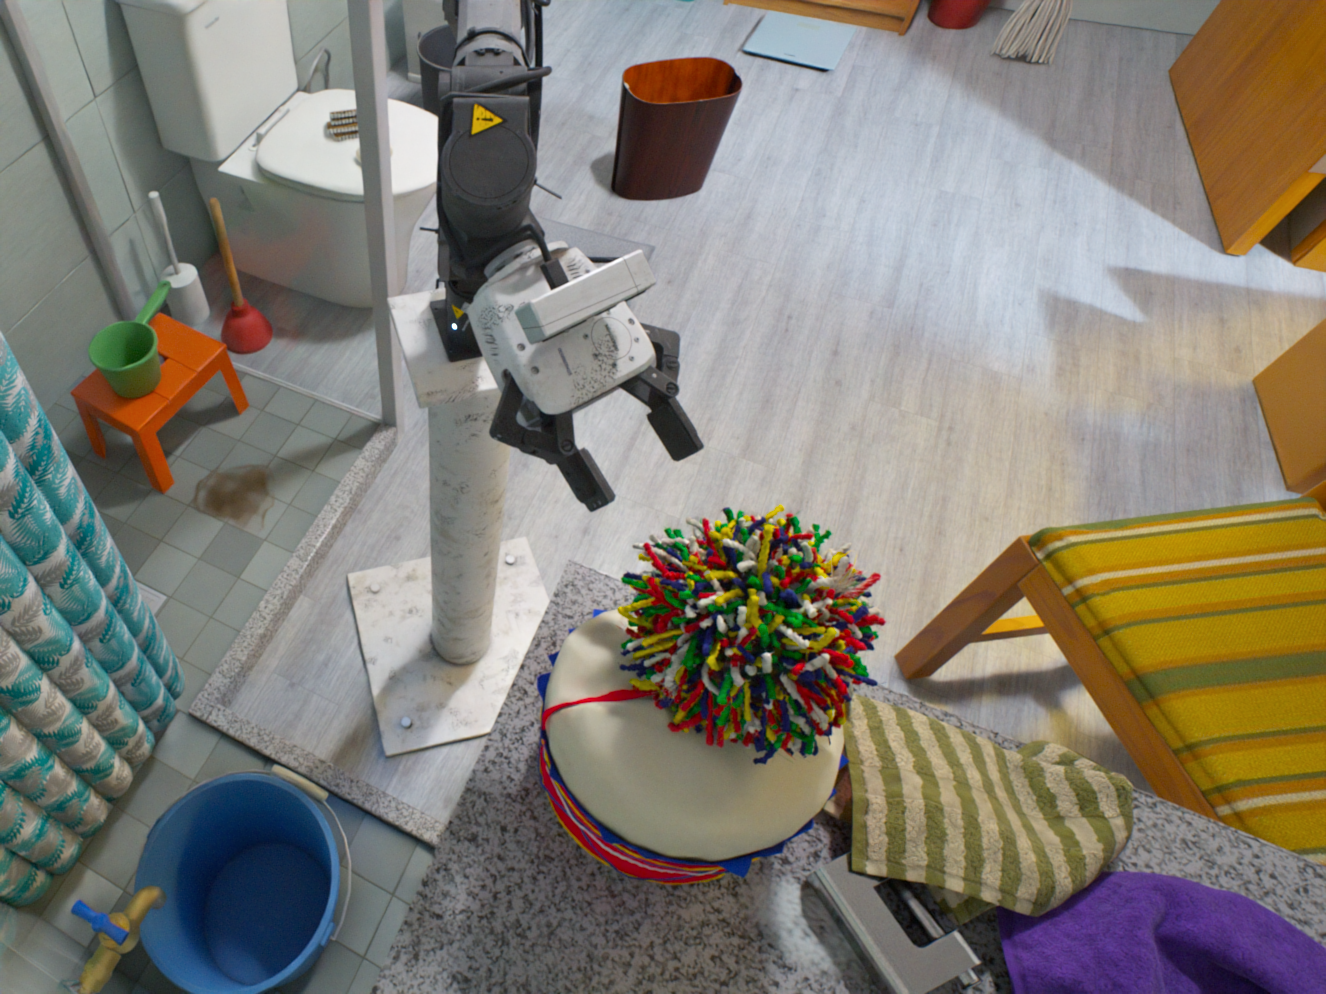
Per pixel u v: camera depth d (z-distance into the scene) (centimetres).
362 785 146.4
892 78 280.7
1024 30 276.5
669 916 63.9
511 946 63.2
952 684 158.9
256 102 203.1
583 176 257.0
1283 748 103.3
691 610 50.8
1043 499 181.8
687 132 228.3
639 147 232.9
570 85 287.6
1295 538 119.7
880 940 59.5
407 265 226.2
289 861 141.1
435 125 199.0
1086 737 152.2
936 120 265.5
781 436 195.1
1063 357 205.2
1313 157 202.3
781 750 56.8
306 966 125.4
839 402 200.2
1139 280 219.4
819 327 215.0
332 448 193.1
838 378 204.7
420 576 176.6
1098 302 215.5
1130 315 212.3
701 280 227.3
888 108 270.7
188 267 219.2
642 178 241.5
